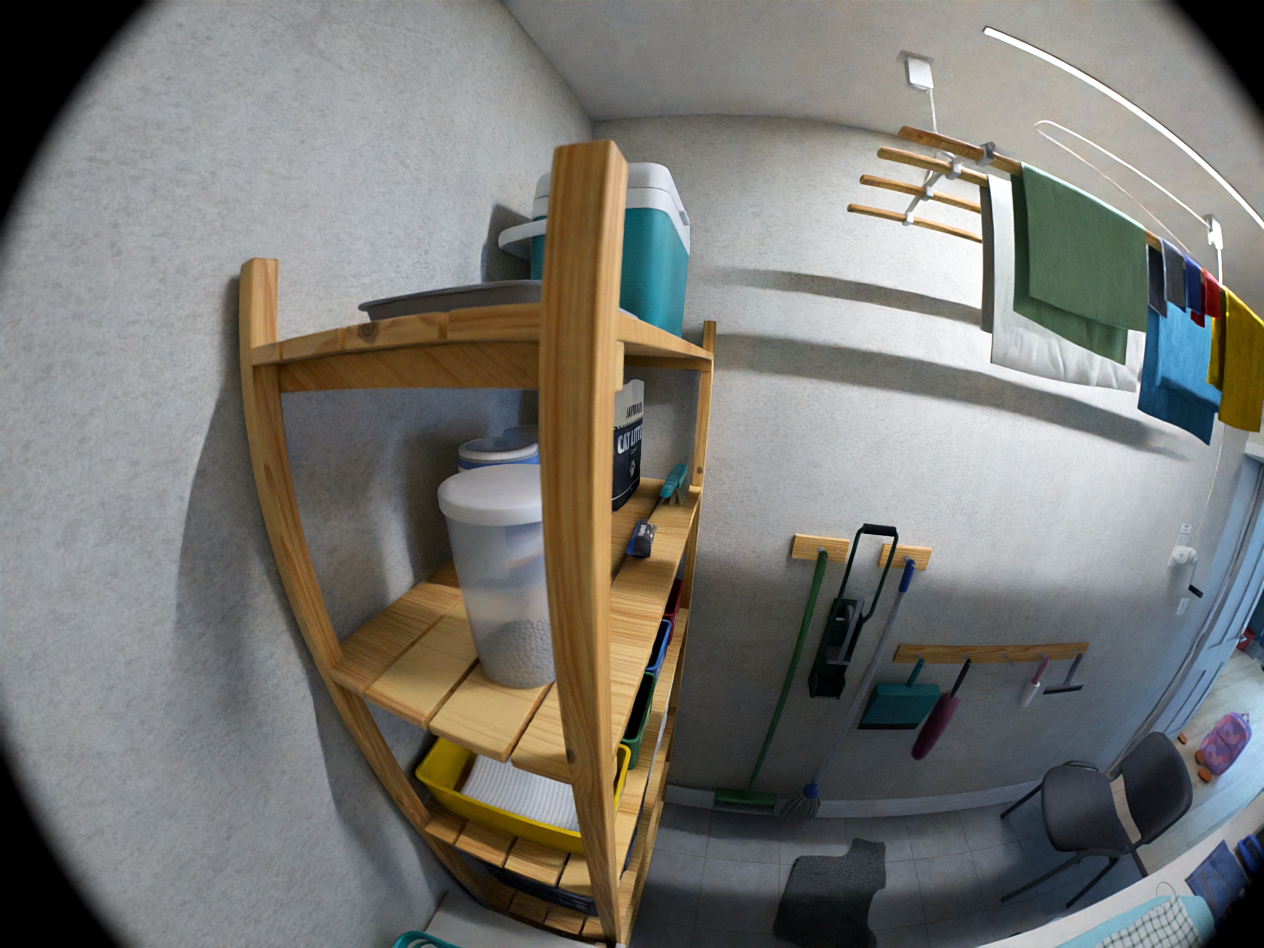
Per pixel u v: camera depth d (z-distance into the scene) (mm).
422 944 312
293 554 285
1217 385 290
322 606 320
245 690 238
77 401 82
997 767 1194
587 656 221
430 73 312
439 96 349
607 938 499
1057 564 913
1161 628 835
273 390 247
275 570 294
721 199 845
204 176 130
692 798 1501
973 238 613
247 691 241
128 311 110
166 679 153
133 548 139
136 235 94
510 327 173
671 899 1074
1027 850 925
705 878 1167
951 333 824
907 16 295
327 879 262
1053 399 791
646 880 1155
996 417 854
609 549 224
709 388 956
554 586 209
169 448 172
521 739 302
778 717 1191
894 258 802
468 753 599
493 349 208
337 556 381
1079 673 988
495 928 446
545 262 160
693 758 1428
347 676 323
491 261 598
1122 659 921
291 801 257
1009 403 833
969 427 881
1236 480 565
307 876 234
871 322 867
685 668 1280
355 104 241
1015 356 485
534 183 657
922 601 1049
